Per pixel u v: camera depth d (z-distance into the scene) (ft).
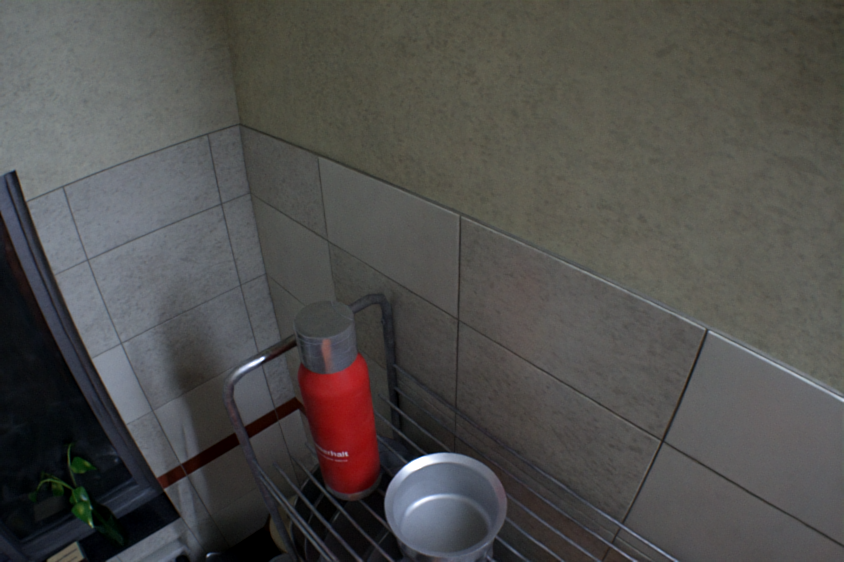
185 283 3.292
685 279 1.328
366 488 2.169
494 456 2.383
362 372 1.885
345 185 2.429
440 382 2.482
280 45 2.432
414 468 2.049
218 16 2.751
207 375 3.695
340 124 2.305
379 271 2.501
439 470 2.111
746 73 0.981
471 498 2.156
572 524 2.121
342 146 2.364
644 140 1.267
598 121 1.351
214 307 3.533
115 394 3.155
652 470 1.643
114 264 2.863
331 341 1.715
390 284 2.471
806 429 1.127
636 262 1.437
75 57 2.245
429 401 2.639
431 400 2.619
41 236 2.450
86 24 2.211
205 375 3.681
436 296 2.225
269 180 3.074
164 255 3.103
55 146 2.356
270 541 4.692
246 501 4.506
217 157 3.122
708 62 1.042
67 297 2.691
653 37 1.122
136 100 2.611
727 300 1.244
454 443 2.635
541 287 1.739
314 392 1.818
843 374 1.021
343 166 2.388
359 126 2.202
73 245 2.620
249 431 4.218
